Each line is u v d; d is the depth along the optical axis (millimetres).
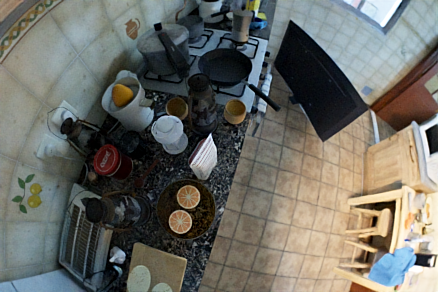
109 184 522
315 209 1376
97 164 431
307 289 1136
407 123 1433
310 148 1558
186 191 488
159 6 585
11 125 190
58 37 233
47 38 199
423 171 596
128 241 467
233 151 569
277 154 1529
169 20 732
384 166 1105
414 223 601
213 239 482
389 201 1188
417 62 727
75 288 341
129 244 464
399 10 441
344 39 1189
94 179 498
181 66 440
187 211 506
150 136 579
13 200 217
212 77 620
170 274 427
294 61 1450
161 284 399
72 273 356
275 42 1662
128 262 444
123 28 470
